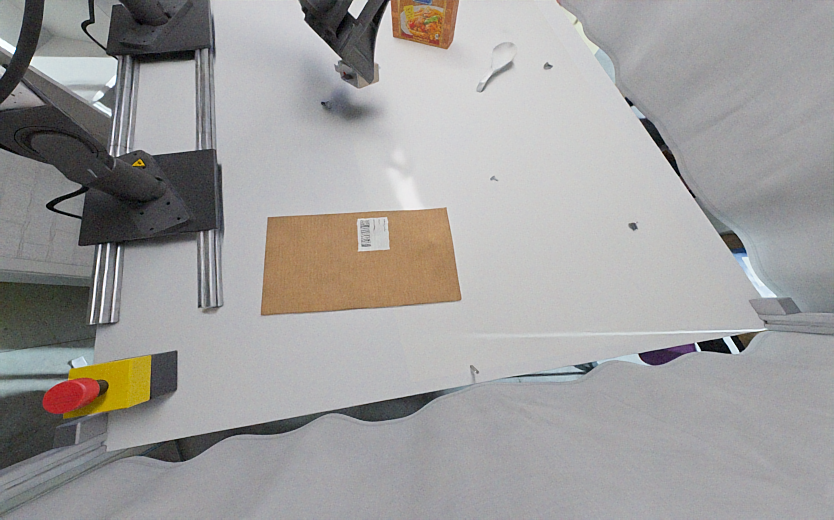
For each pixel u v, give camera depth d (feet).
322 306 1.071
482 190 1.276
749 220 1.166
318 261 1.133
